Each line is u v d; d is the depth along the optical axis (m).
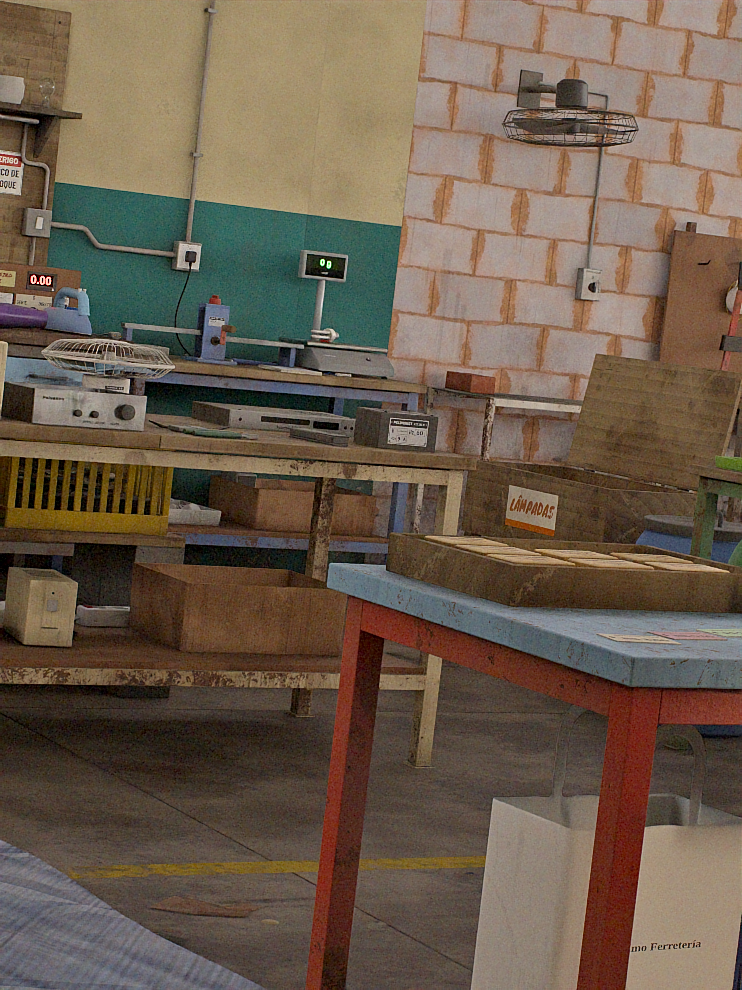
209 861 4.637
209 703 6.341
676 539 6.659
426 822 5.195
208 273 8.712
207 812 5.056
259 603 5.685
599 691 2.425
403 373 9.166
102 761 5.454
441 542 2.805
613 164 9.525
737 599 2.801
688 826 2.705
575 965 2.641
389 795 5.432
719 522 6.736
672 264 9.636
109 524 6.222
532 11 9.254
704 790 5.907
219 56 8.631
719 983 2.759
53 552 7.750
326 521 6.267
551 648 2.465
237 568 6.000
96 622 5.852
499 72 9.214
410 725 6.347
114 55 8.433
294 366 8.899
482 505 7.501
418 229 9.122
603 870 2.403
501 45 9.204
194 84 8.596
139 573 5.831
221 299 8.750
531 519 7.268
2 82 8.104
